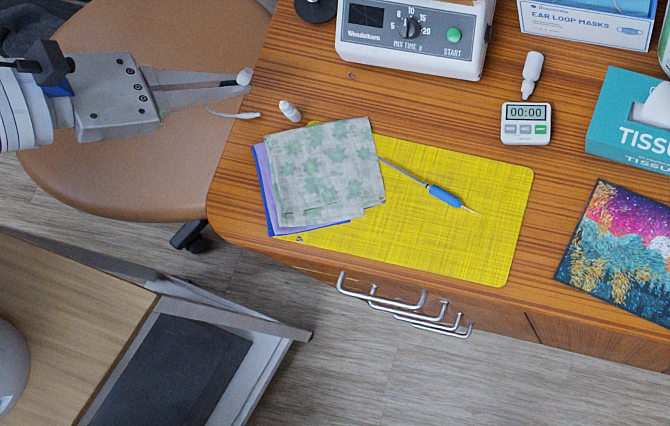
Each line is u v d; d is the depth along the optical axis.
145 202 1.461
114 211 1.465
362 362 1.899
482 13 1.047
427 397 1.876
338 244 1.039
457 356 1.901
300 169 1.053
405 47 1.058
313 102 1.095
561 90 1.099
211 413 1.722
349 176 1.051
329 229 1.044
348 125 1.073
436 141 1.079
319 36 1.122
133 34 1.531
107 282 1.224
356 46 1.063
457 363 1.896
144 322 1.220
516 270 1.030
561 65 1.109
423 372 1.891
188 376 1.648
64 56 0.875
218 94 0.965
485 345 1.907
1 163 2.035
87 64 0.884
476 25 1.047
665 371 1.685
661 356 1.339
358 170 1.056
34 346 1.200
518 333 1.619
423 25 1.052
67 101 0.851
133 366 1.654
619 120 1.022
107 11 1.556
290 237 1.042
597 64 1.110
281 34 1.122
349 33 1.060
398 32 1.056
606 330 1.034
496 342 1.909
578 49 1.116
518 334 1.648
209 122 1.483
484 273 1.027
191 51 1.519
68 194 1.469
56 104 0.845
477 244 1.038
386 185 1.060
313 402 1.875
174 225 1.992
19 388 1.176
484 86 1.101
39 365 1.193
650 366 1.646
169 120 1.481
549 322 1.218
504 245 1.037
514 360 1.897
